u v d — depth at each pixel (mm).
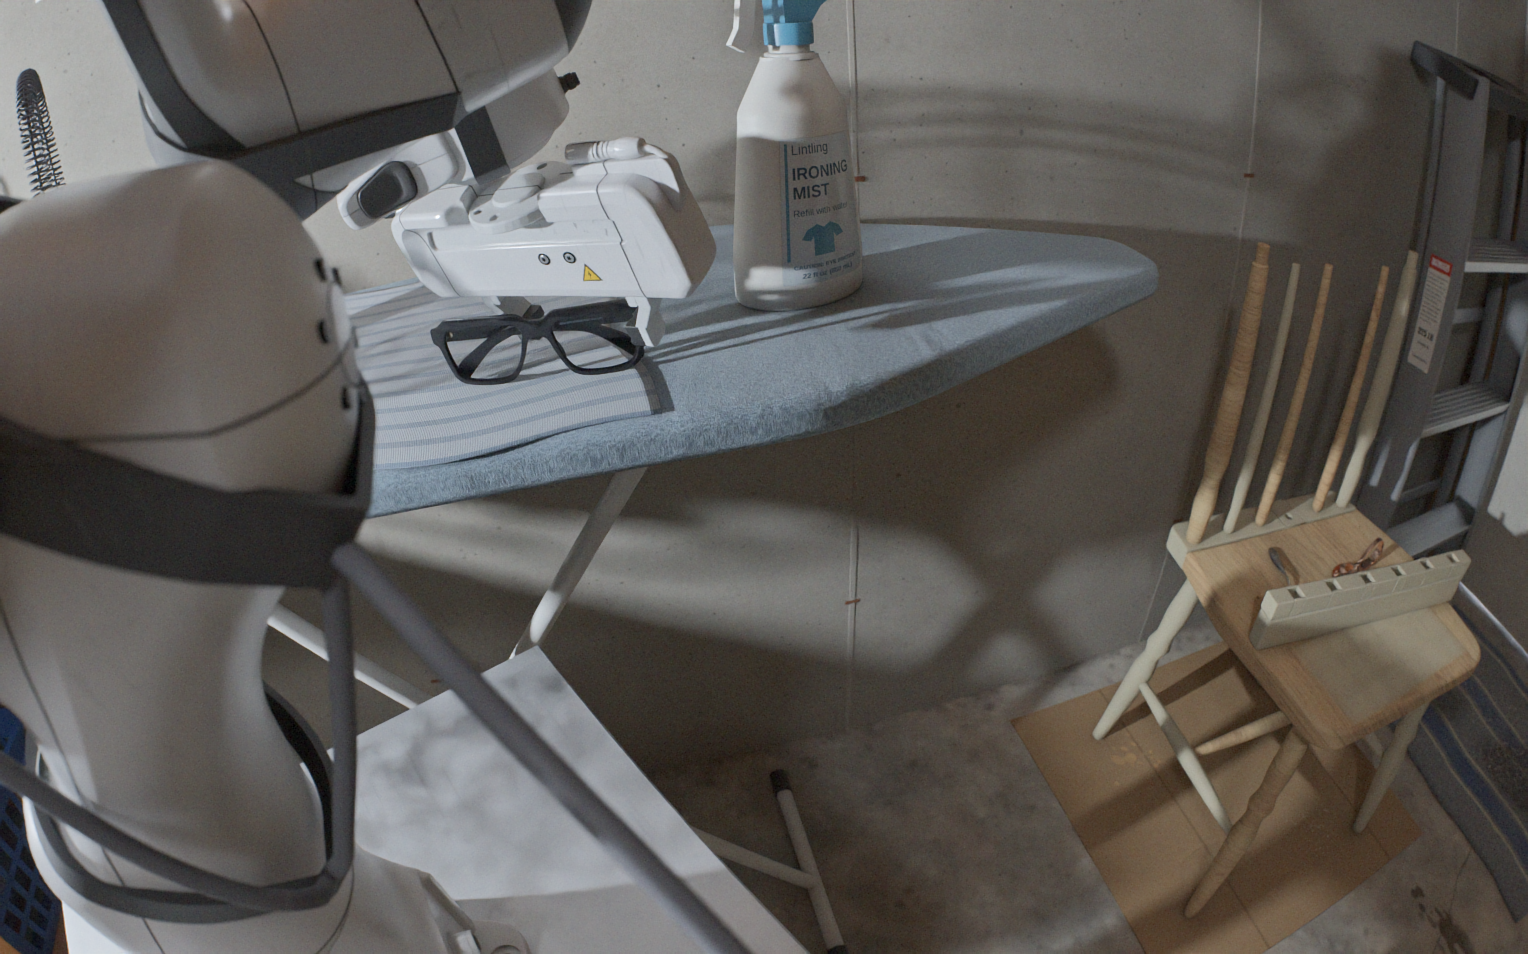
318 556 149
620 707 1213
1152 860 1071
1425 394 1021
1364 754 1140
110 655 127
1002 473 1126
